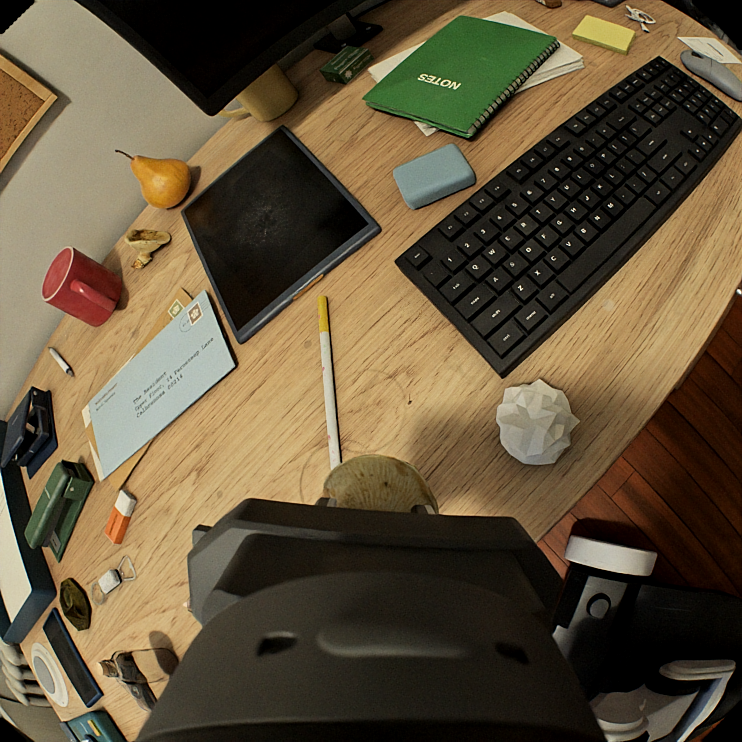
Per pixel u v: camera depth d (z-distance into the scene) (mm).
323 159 528
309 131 557
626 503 935
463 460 368
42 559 537
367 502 228
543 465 342
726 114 317
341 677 53
